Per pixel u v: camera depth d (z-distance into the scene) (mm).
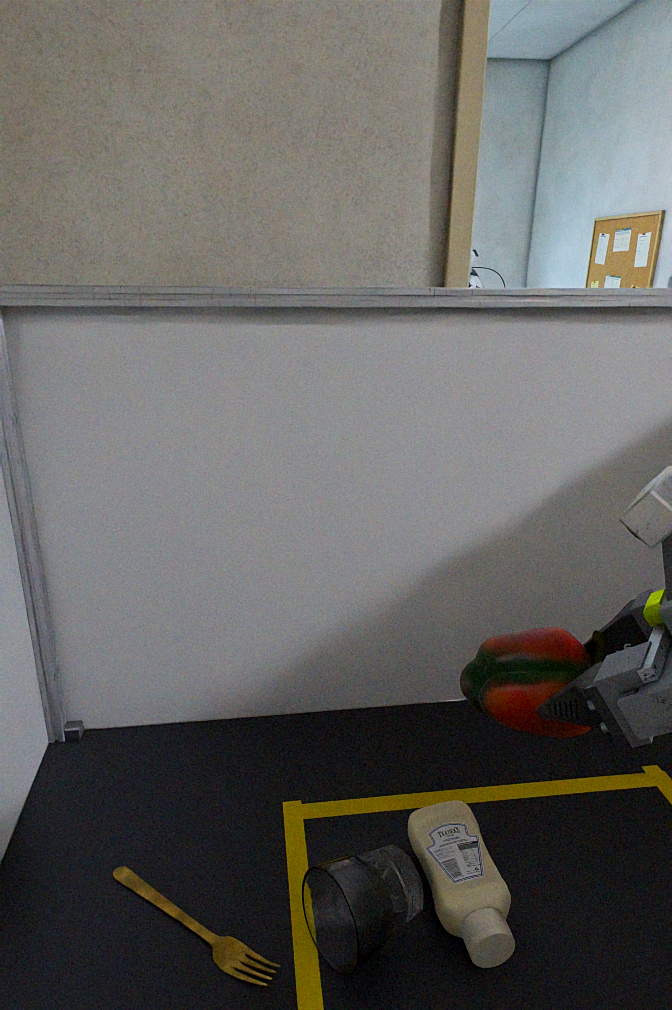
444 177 755
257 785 771
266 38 690
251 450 760
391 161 743
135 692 849
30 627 777
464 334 748
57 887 647
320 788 768
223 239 751
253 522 791
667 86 2913
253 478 772
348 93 715
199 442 749
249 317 709
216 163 724
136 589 800
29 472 734
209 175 727
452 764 807
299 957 584
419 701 916
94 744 833
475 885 603
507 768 802
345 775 787
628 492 847
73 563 778
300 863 673
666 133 2925
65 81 683
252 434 754
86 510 758
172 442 744
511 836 708
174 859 677
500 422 790
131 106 697
